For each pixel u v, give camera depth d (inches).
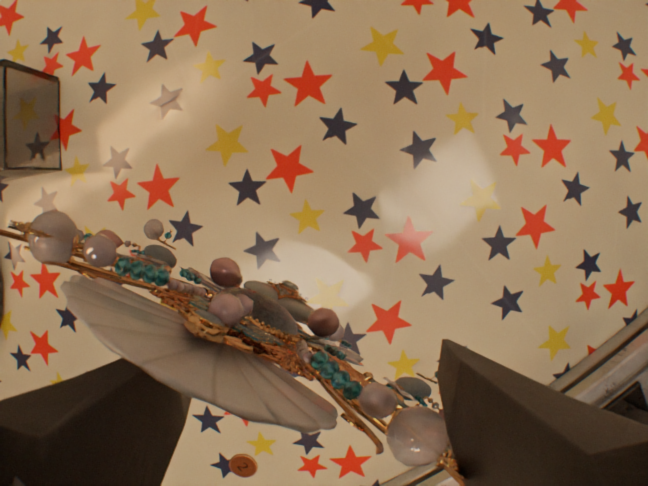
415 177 12.95
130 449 2.74
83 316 2.58
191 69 12.59
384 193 13.03
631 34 12.05
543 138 12.69
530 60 12.34
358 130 12.79
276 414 2.82
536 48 12.28
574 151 12.71
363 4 12.23
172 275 13.48
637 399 11.96
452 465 3.44
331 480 14.41
